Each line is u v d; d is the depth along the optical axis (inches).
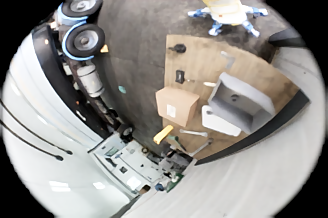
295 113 4.84
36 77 31.33
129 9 30.56
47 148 105.31
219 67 12.57
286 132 6.99
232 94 14.01
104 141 173.89
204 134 26.48
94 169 248.66
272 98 9.12
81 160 225.60
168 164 84.24
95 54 106.38
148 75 74.86
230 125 15.48
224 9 10.50
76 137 108.26
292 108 5.67
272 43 12.05
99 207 80.57
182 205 16.19
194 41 11.57
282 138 7.41
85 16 28.75
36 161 46.89
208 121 18.94
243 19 10.02
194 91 19.31
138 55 64.14
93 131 134.24
